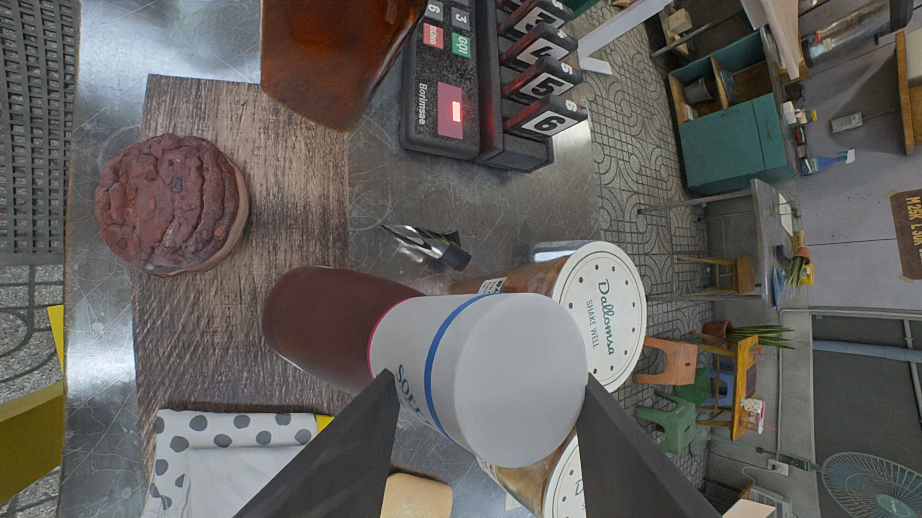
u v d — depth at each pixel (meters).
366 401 0.072
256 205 0.253
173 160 0.201
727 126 2.041
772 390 2.121
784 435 2.024
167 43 0.221
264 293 0.253
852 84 1.711
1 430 0.339
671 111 2.462
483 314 0.070
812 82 1.860
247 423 0.221
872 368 2.143
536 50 0.305
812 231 1.916
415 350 0.082
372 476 0.070
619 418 0.063
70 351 0.183
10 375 0.697
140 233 0.188
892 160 1.598
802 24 1.883
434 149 0.315
